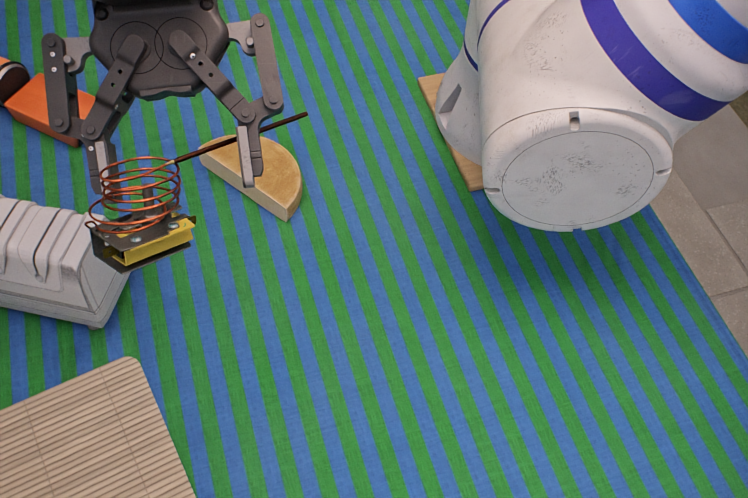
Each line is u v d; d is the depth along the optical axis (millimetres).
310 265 826
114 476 686
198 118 941
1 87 899
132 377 741
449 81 906
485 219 872
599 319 803
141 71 453
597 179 630
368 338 779
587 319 803
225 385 743
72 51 454
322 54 1016
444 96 911
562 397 751
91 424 712
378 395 744
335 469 701
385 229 858
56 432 706
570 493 698
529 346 782
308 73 995
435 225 864
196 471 694
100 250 460
